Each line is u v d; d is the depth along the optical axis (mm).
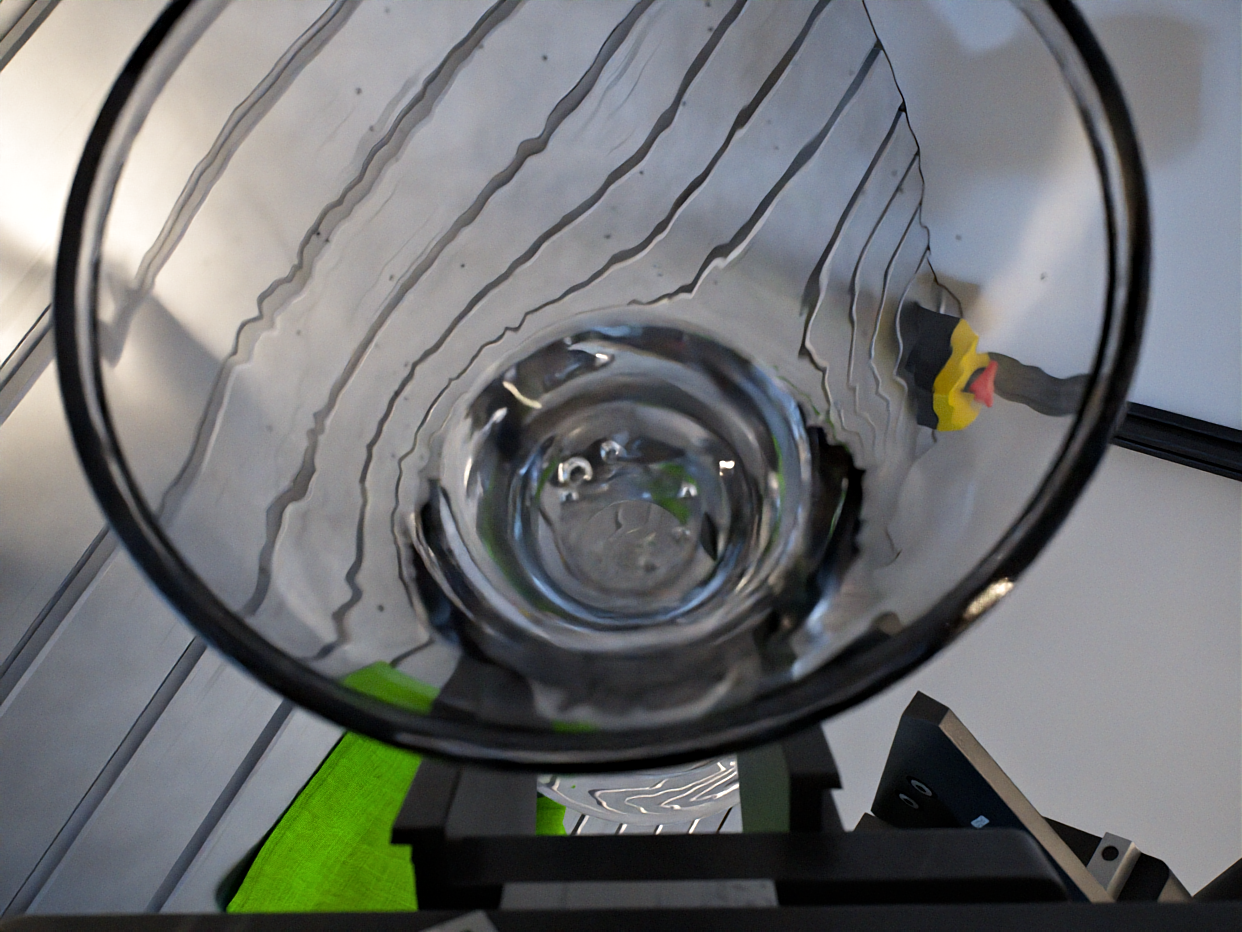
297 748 428
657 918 72
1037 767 755
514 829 120
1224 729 715
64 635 329
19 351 300
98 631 338
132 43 285
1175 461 812
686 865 83
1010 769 763
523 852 86
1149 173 600
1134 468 827
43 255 285
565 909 73
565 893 80
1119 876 236
